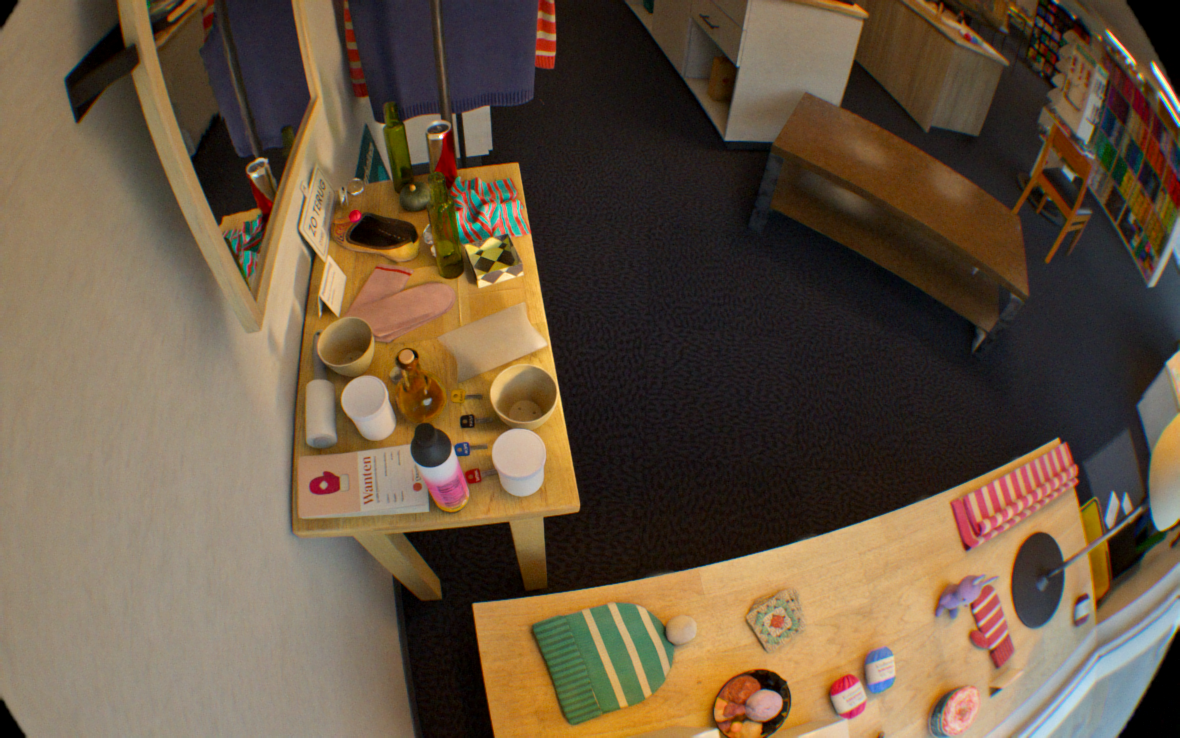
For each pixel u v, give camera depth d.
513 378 0.915
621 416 1.825
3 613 0.130
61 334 0.304
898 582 1.079
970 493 1.172
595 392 1.870
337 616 0.938
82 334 0.341
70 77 0.244
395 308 1.033
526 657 1.012
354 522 0.820
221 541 0.574
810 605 1.066
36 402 0.258
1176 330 2.346
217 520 0.577
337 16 1.271
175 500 0.484
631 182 2.448
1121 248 2.786
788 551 1.137
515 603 1.074
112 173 0.377
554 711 0.950
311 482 0.828
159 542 0.429
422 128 2.232
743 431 1.803
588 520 1.636
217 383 0.643
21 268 0.235
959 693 0.823
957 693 0.826
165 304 0.514
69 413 0.310
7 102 0.146
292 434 0.912
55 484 0.270
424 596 1.440
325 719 0.712
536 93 2.865
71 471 0.299
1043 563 1.030
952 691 0.853
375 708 0.980
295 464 0.866
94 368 0.360
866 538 1.145
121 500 0.375
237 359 0.717
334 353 0.958
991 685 0.873
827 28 2.007
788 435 1.797
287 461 0.866
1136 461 1.651
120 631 0.304
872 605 1.054
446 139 1.117
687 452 1.761
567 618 1.038
